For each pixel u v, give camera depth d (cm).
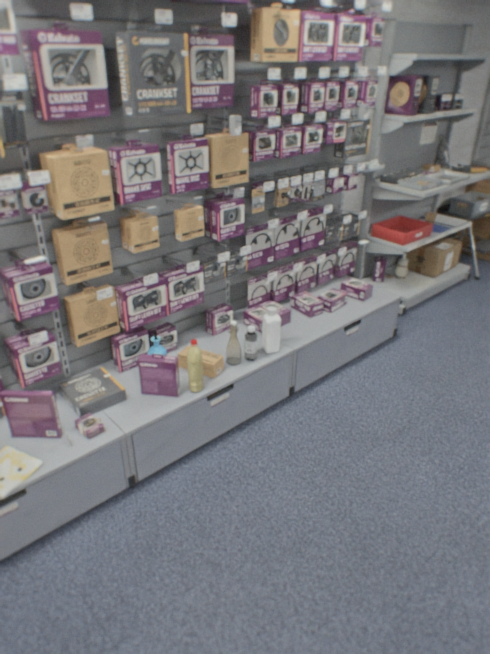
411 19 319.6
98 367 245.3
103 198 196.8
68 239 201.6
